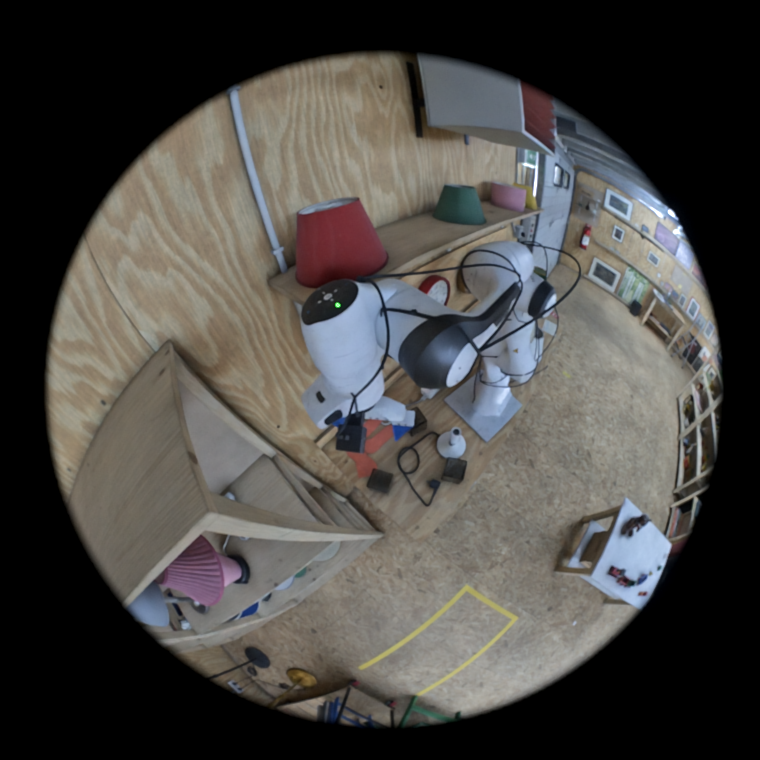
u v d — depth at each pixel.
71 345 0.130
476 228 0.558
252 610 0.588
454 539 1.440
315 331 0.241
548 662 0.509
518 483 1.598
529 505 1.478
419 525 0.801
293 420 0.821
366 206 0.523
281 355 0.634
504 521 1.450
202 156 0.170
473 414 1.028
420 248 0.473
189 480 0.178
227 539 0.565
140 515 0.147
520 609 0.989
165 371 0.286
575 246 3.077
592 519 1.139
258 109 0.154
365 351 0.279
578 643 0.516
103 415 0.253
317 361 0.281
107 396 0.255
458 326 0.238
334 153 0.352
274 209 0.371
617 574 0.542
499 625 0.946
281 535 0.304
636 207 1.276
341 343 0.252
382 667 0.834
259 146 0.236
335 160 0.369
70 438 0.154
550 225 1.847
